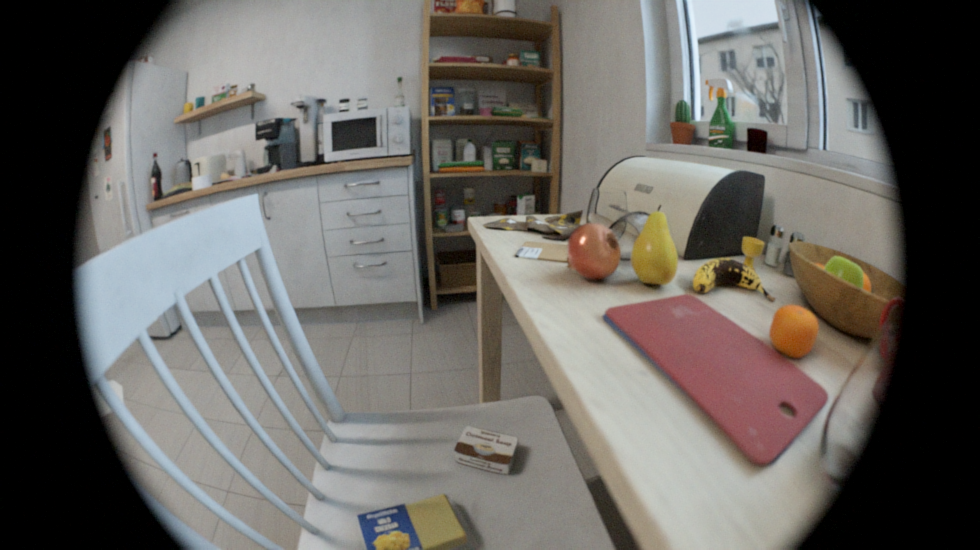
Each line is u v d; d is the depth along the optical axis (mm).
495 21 1369
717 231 489
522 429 506
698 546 87
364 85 1625
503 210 1976
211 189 1146
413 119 1772
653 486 132
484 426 514
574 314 329
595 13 1065
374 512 303
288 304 413
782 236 436
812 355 204
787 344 207
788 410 153
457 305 1922
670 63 866
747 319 293
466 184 1990
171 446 625
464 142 1781
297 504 633
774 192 503
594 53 1170
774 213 512
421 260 2113
